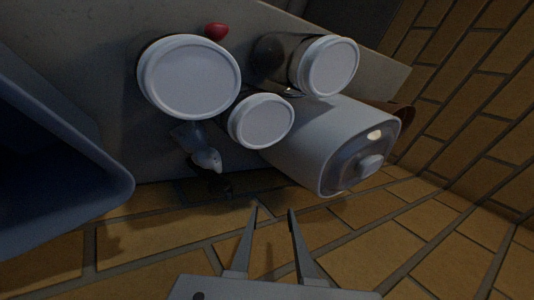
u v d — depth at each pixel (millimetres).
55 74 207
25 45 186
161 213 296
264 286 120
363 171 264
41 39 189
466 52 570
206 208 323
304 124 263
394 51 710
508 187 521
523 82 496
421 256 336
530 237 467
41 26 184
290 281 244
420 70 653
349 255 300
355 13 807
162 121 291
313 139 248
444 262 331
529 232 487
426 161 651
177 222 286
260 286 120
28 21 179
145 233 259
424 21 640
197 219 299
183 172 366
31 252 210
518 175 508
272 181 440
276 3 922
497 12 523
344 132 235
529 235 474
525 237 462
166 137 309
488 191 551
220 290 117
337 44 203
